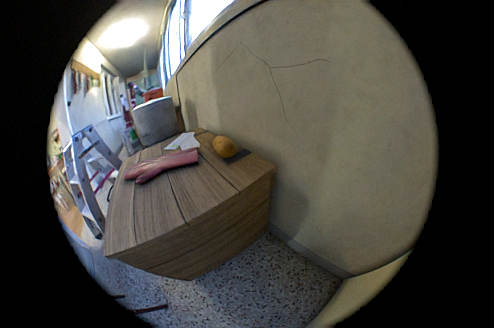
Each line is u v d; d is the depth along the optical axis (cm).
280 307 17.3
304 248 37.2
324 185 23.7
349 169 17.5
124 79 265.0
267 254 45.0
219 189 24.3
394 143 8.2
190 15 44.5
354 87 11.7
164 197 22.2
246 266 40.2
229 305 20.6
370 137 12.3
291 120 25.3
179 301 17.7
